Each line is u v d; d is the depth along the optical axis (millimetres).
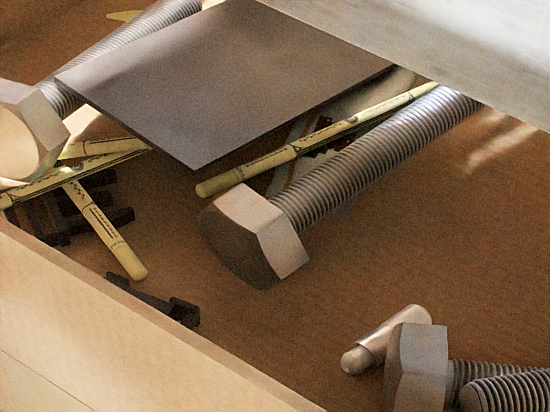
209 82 521
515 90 157
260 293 492
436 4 156
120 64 521
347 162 499
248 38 547
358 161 498
